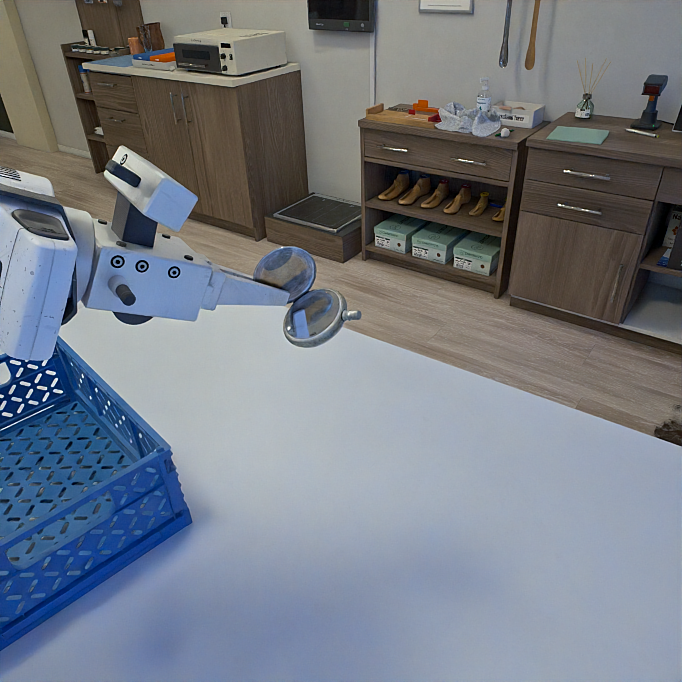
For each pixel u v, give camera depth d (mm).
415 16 2765
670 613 591
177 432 839
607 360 2367
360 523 696
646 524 681
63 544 585
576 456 774
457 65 2758
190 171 3470
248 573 645
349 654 568
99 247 338
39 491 755
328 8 2940
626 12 2270
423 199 2997
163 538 681
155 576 646
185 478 765
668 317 2438
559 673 546
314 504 722
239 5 3330
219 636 587
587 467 757
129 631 594
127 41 3990
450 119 2580
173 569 652
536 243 2445
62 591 611
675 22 2195
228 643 581
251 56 2984
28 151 5237
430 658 562
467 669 552
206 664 564
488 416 845
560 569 636
